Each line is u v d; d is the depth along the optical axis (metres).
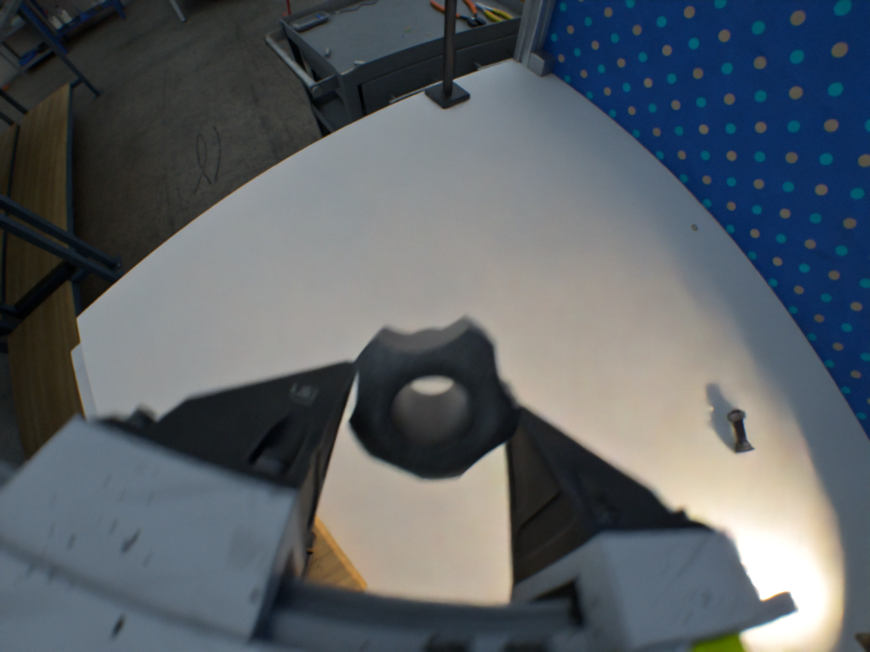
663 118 0.414
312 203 0.436
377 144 0.467
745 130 0.319
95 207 1.462
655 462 0.340
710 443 0.344
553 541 0.062
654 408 0.358
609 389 0.366
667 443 0.346
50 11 1.971
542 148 0.468
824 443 0.336
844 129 0.219
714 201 0.424
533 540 0.071
